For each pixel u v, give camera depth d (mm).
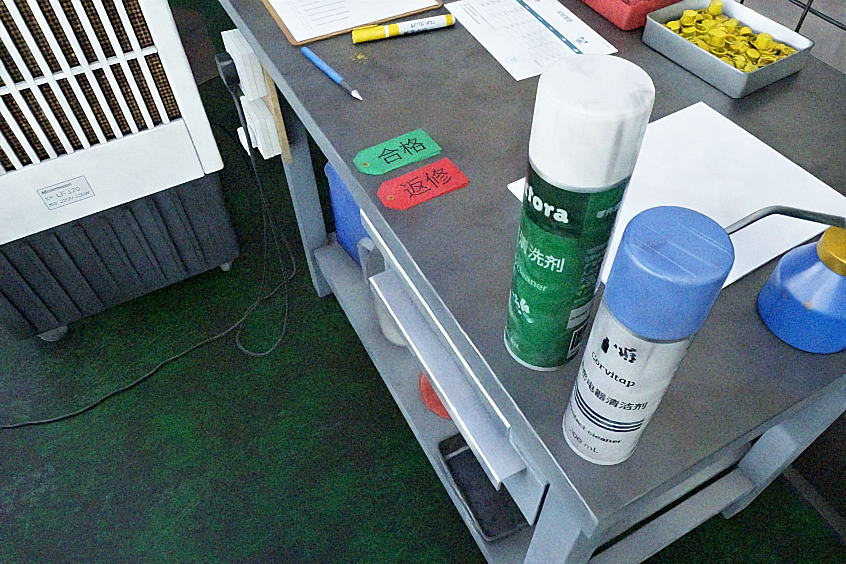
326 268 1421
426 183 661
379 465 1327
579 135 336
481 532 985
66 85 1107
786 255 521
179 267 1510
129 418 1412
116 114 1185
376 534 1237
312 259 1480
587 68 352
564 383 507
